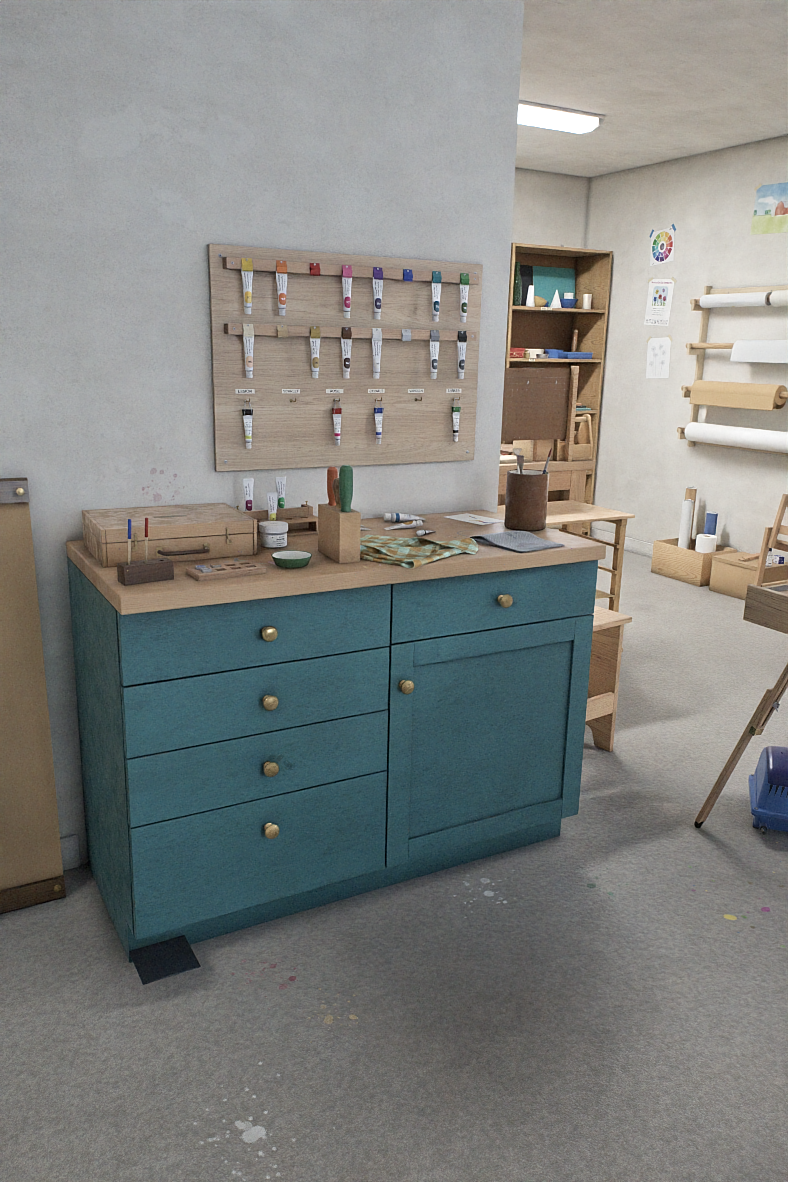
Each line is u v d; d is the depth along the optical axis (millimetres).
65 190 2040
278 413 2384
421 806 2271
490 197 2549
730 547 5585
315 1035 1851
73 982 1988
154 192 2129
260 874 2080
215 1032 1853
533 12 3233
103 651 1948
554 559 2249
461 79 2428
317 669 2027
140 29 2039
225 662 1916
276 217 2277
